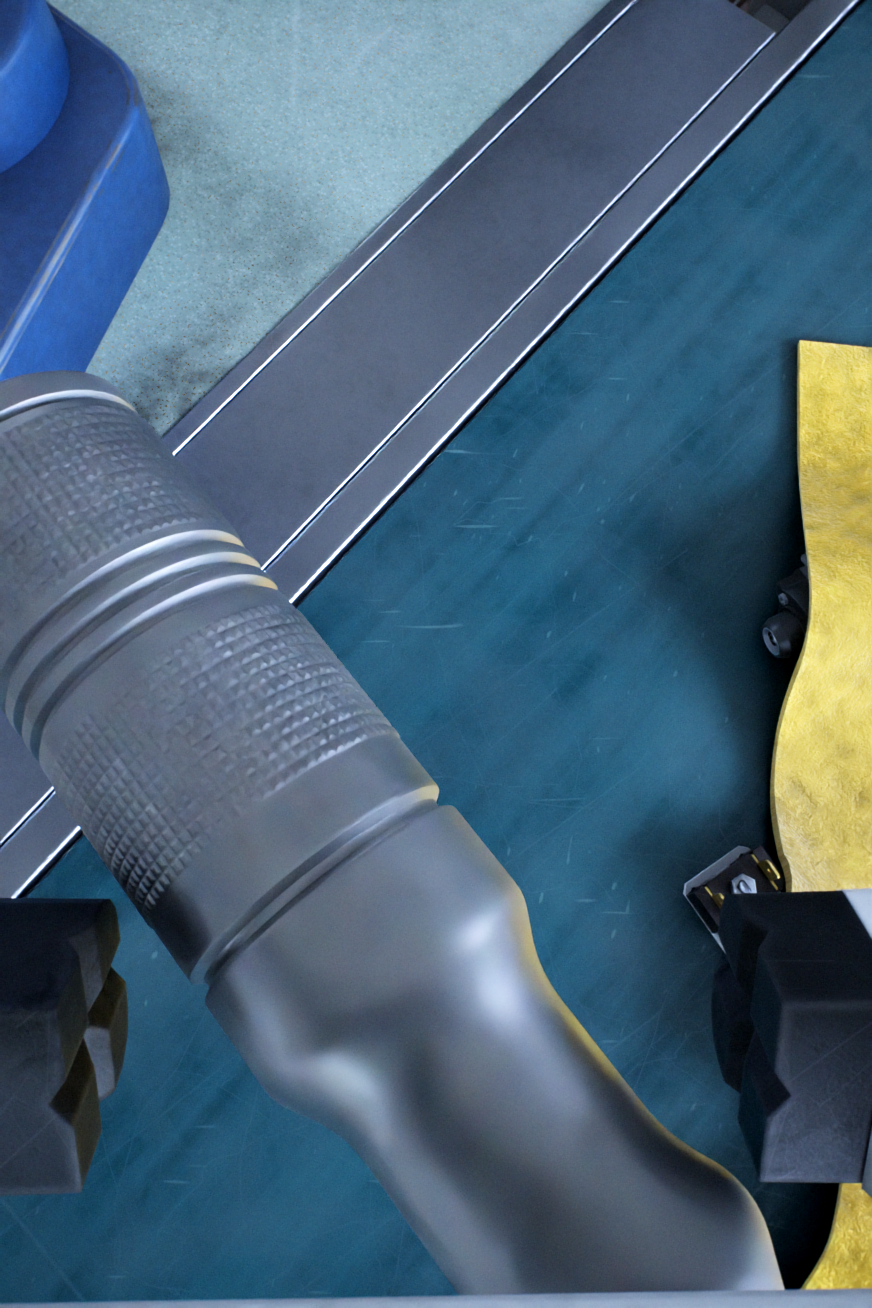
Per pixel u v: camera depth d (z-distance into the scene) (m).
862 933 0.094
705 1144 0.346
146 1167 0.341
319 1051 0.086
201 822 0.089
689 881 0.367
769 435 0.415
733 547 0.402
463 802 0.374
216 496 0.402
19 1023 0.085
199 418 0.410
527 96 0.454
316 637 0.103
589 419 0.415
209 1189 0.339
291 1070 0.087
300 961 0.086
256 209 0.437
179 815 0.090
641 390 0.419
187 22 0.462
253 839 0.089
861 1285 0.316
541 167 0.445
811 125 0.455
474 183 0.442
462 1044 0.087
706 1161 0.091
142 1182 0.340
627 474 0.409
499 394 0.417
